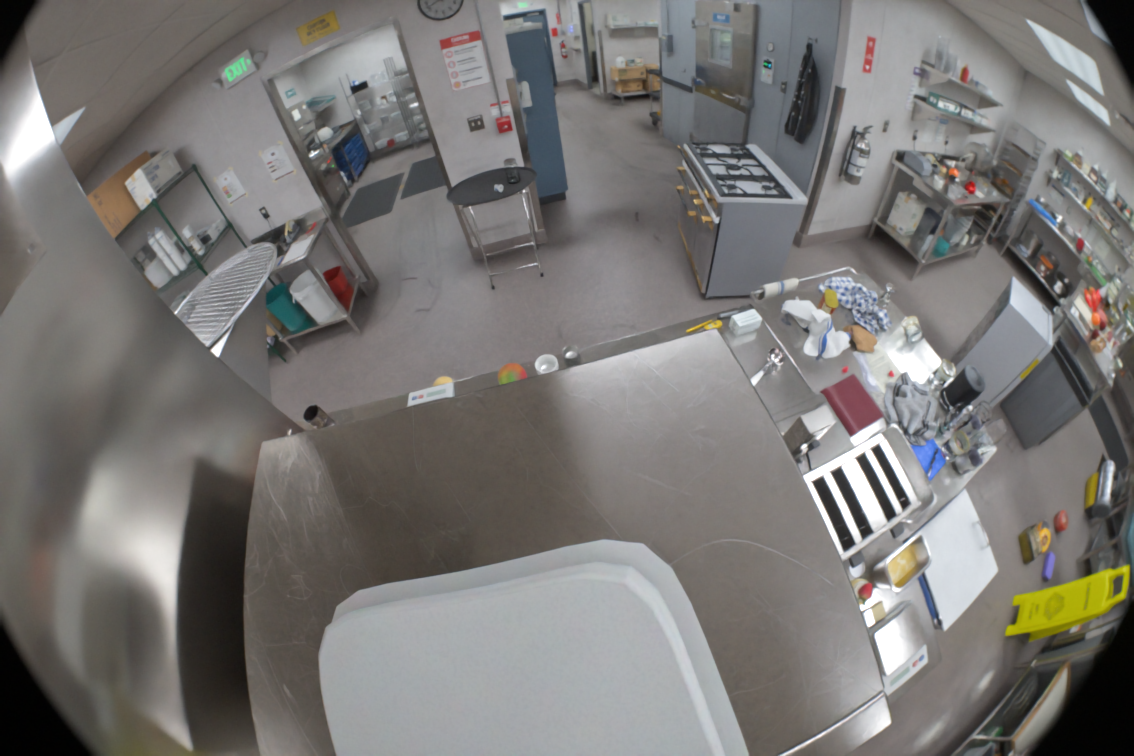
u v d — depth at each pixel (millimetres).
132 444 178
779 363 1118
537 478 264
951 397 849
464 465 277
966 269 2358
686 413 281
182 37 698
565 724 104
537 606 144
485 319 2720
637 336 1323
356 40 4444
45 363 88
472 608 145
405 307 2959
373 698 111
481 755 93
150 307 230
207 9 632
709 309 2486
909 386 925
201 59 1190
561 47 7072
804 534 202
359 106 5205
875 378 1038
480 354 2505
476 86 2110
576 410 297
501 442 287
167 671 97
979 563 533
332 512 258
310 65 4467
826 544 193
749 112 2763
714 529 219
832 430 916
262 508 261
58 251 102
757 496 228
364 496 266
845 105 1768
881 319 1133
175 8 430
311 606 203
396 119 5615
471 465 277
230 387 345
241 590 246
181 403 258
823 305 1223
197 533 224
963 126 1839
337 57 4557
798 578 183
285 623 191
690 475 248
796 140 2245
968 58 1226
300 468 288
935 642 411
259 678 152
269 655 169
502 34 1863
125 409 179
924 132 1931
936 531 680
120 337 185
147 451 195
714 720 112
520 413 302
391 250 3622
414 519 251
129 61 472
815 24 1546
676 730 95
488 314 2750
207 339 366
